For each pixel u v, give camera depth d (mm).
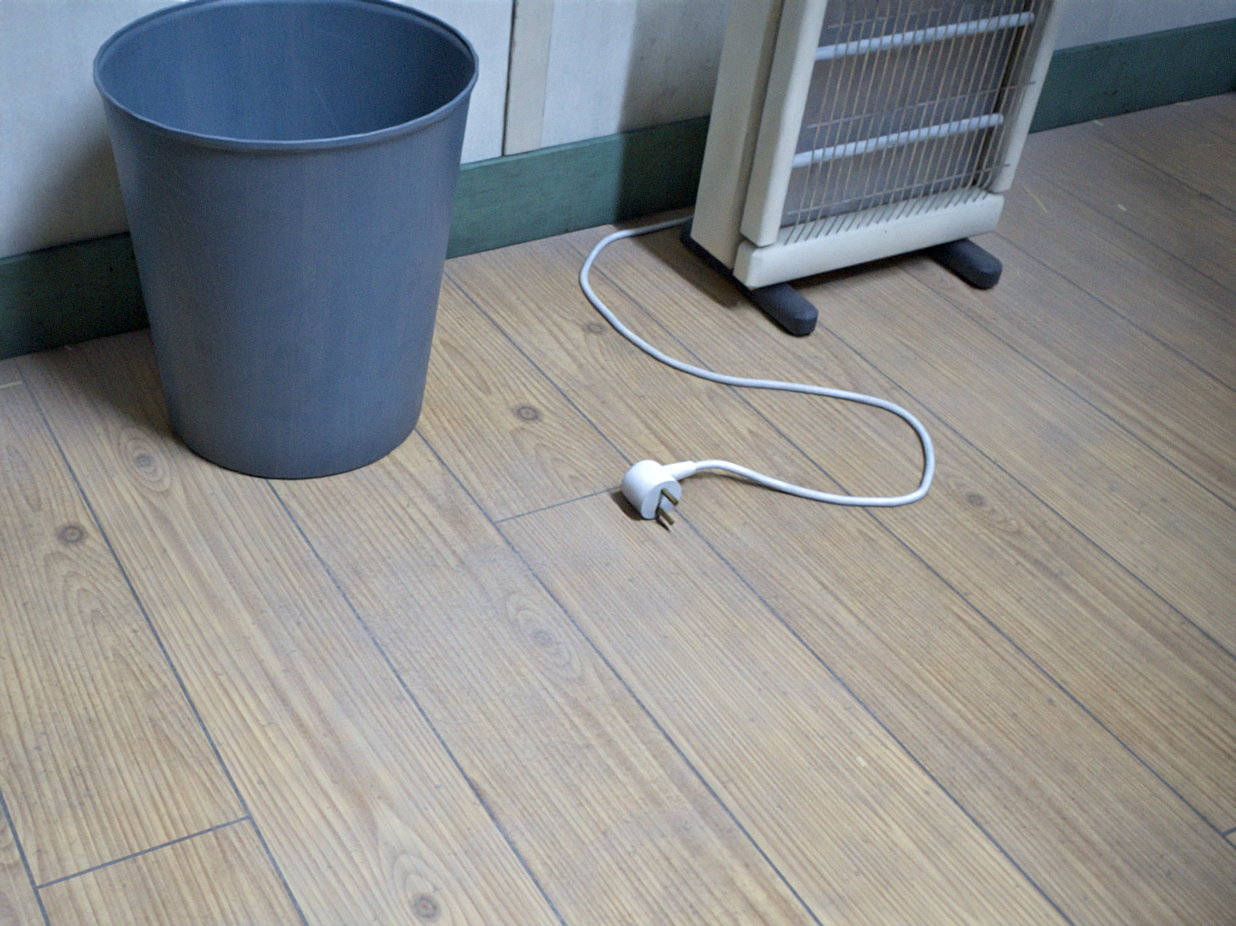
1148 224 1526
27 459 1211
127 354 1325
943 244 1441
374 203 1018
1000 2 1291
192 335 1112
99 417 1255
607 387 1293
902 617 1081
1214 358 1340
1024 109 1344
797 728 999
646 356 1329
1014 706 1016
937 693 1024
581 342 1345
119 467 1204
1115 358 1337
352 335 1095
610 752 983
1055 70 1628
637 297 1403
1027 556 1132
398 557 1125
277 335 1083
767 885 904
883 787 962
